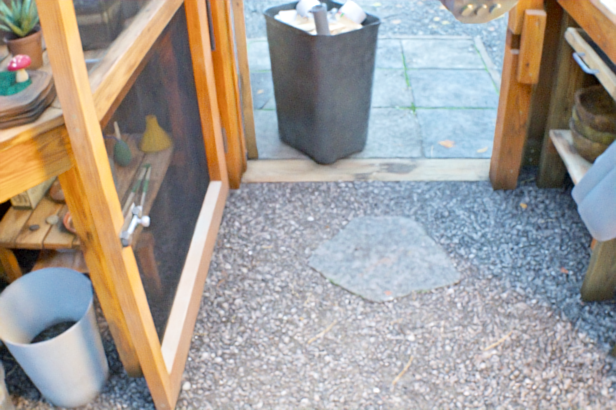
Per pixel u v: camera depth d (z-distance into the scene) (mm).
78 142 940
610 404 1327
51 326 1471
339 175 2152
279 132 2346
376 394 1416
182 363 1459
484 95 2617
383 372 1469
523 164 2135
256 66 2958
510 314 1589
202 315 1644
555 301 1617
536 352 1480
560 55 1761
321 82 1994
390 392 1419
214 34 1785
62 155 1023
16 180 979
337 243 1859
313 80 2006
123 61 1075
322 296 1690
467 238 1858
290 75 2111
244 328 1604
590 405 1332
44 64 1174
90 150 948
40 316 1450
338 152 2187
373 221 1938
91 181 984
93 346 1354
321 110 2061
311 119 2113
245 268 1787
